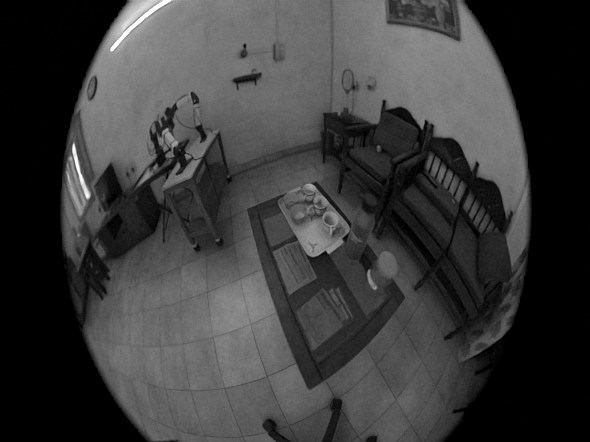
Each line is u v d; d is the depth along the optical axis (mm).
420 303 696
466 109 348
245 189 1673
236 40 1011
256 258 1081
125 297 576
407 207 805
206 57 957
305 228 672
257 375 553
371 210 404
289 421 368
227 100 1374
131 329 413
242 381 516
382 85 1112
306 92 1766
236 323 755
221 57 1050
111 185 655
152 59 528
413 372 397
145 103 749
